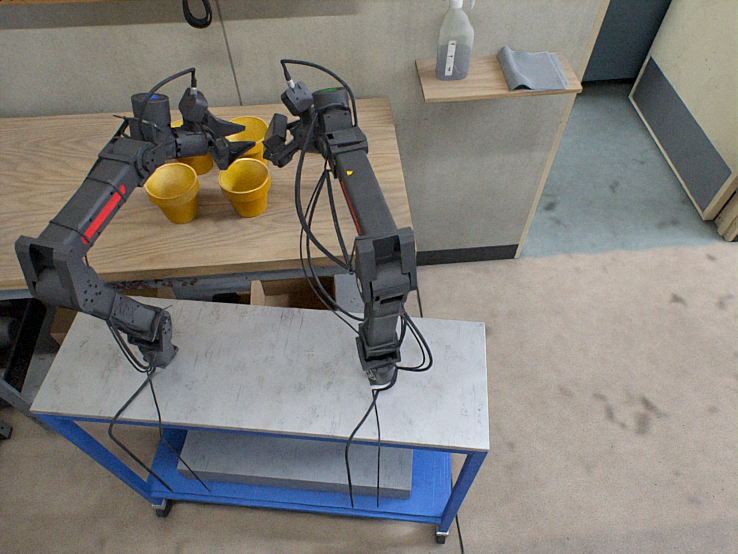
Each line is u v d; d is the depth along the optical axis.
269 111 1.594
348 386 1.133
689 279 2.348
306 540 1.745
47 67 1.505
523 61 1.564
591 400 2.023
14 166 1.456
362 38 1.518
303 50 1.530
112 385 1.137
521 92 1.488
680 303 2.275
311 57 1.550
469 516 1.786
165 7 1.403
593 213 2.576
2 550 1.735
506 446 1.922
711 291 2.311
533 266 2.392
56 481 1.858
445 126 1.792
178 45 1.486
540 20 1.526
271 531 1.761
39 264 0.841
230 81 1.587
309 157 1.477
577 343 2.164
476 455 1.088
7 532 1.766
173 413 1.100
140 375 1.150
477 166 1.950
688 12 2.537
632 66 2.997
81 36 1.444
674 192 2.655
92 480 1.859
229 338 1.202
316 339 1.200
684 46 2.580
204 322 1.226
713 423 1.972
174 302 1.258
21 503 1.817
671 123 2.714
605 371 2.092
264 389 1.130
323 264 1.298
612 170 2.748
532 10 1.500
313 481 1.541
